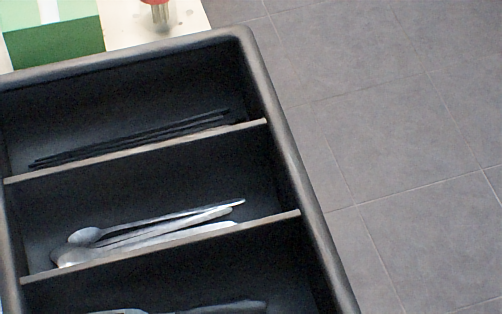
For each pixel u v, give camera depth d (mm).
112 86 1124
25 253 1058
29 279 949
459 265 2021
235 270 1022
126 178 1062
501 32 2393
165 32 1259
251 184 1101
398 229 2073
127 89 1134
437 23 2414
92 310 1001
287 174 1012
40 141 1138
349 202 2115
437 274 2010
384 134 2219
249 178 1100
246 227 979
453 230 2070
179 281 1012
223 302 1012
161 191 1083
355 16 2432
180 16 1275
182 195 1090
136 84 1132
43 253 1065
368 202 2115
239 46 1117
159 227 1080
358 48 2371
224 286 1024
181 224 1076
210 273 1016
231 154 1080
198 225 1085
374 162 2175
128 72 1114
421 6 2448
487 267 2017
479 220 2083
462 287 1991
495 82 2302
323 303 978
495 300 1973
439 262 2026
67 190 1051
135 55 1105
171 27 1264
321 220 973
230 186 1098
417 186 2136
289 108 2268
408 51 2362
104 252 1050
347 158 2182
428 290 1989
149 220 1076
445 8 2443
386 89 2295
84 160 1030
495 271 2011
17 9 1190
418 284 1997
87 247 1068
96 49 1230
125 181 1065
